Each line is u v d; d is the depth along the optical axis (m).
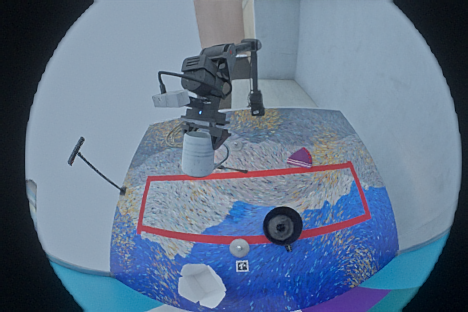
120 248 0.448
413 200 0.518
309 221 0.534
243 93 2.930
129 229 0.527
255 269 0.436
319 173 0.671
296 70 3.120
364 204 0.527
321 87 2.203
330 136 0.826
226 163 0.751
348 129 0.866
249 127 0.911
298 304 0.308
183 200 0.635
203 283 0.399
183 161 0.307
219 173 0.716
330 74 1.783
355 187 0.594
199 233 0.538
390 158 0.918
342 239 0.453
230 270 0.438
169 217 0.582
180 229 0.547
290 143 0.806
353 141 0.790
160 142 0.902
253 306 0.329
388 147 0.939
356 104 1.388
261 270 0.431
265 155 0.765
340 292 0.291
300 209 0.572
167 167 0.762
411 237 0.334
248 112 1.016
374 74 0.860
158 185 0.691
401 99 0.589
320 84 2.207
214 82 0.249
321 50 1.743
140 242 0.491
